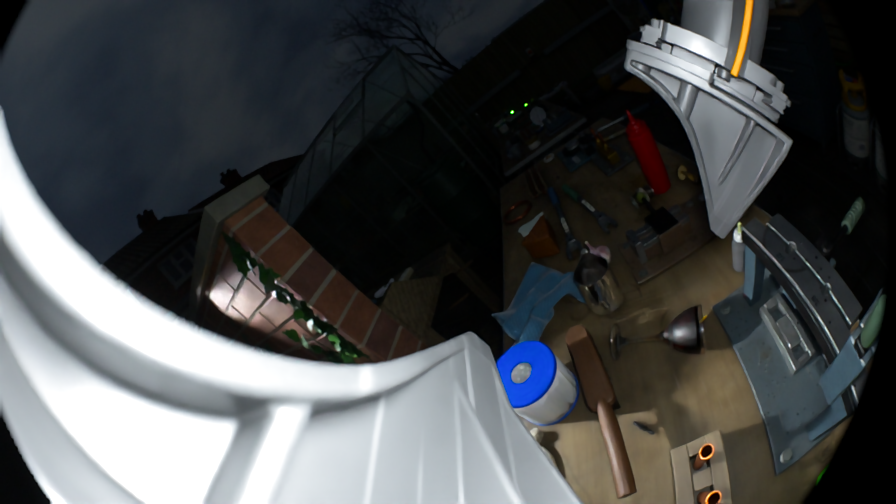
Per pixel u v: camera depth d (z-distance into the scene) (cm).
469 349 7.5
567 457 26.0
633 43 8.9
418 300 86.3
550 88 408.8
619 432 20.6
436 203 208.2
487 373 7.3
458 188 198.1
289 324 59.1
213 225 42.5
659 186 45.3
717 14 5.0
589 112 333.0
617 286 37.1
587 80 382.3
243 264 46.7
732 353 17.4
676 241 34.2
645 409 23.2
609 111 285.1
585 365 31.6
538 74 401.3
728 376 16.1
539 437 30.4
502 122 228.9
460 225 211.5
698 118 8.9
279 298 49.3
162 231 736.0
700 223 32.9
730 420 12.3
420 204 273.1
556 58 377.0
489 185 236.9
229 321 68.8
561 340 43.5
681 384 21.4
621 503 15.4
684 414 18.2
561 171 91.3
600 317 40.4
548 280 54.4
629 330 34.1
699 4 5.7
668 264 34.6
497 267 230.9
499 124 229.4
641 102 236.3
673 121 170.9
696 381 19.8
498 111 454.9
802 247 8.2
